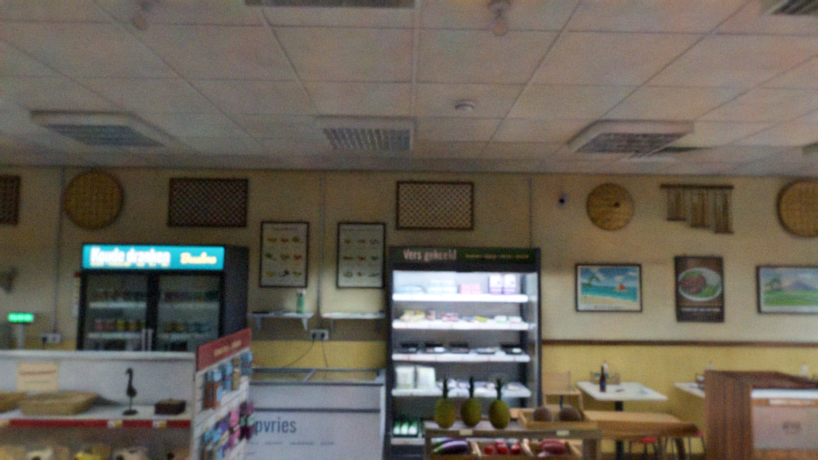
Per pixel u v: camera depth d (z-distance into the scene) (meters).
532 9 1.914
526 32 2.090
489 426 2.783
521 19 1.991
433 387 4.393
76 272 4.905
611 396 4.317
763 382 3.169
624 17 1.966
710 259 5.004
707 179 5.077
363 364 4.891
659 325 4.964
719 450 3.217
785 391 2.991
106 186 4.974
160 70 2.547
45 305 4.892
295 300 4.930
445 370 4.741
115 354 2.714
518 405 4.727
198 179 4.976
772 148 3.991
